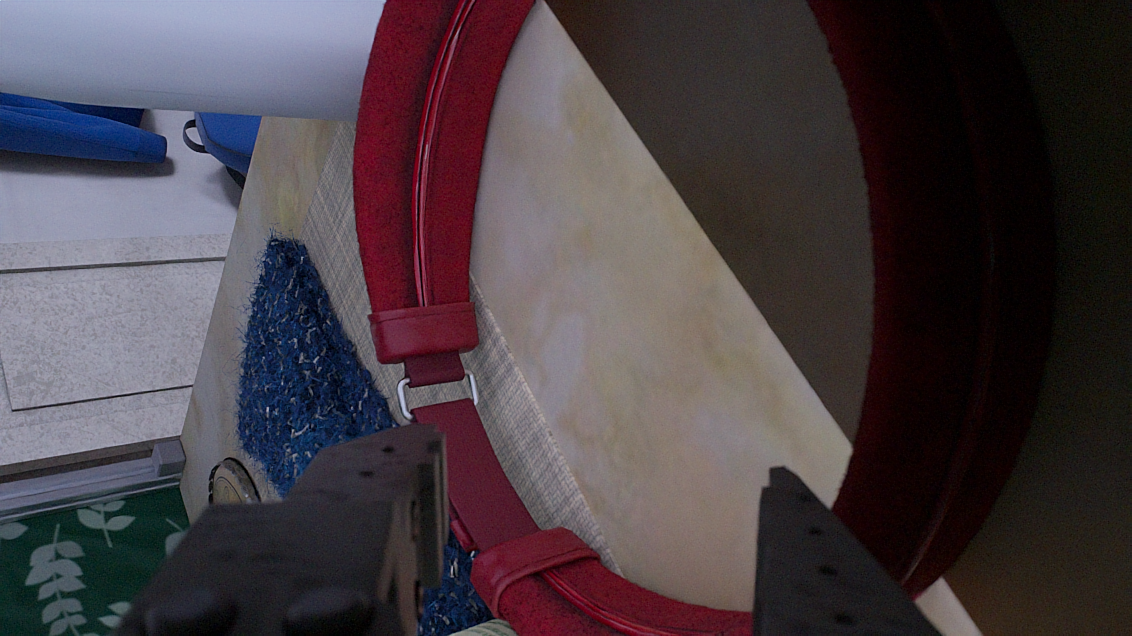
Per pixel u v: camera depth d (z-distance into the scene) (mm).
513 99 286
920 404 138
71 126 1865
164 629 63
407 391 362
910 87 135
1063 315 160
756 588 90
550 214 277
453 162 294
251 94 290
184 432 649
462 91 282
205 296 1627
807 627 83
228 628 65
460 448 289
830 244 197
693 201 229
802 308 205
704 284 229
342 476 117
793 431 211
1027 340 153
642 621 229
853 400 197
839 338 198
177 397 1477
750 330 218
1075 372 159
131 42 259
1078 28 154
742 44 211
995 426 154
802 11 197
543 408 290
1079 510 161
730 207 219
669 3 228
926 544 160
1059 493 164
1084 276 157
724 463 229
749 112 212
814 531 106
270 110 304
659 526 251
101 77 262
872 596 89
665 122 234
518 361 299
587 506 276
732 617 220
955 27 148
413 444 130
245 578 71
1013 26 162
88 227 1875
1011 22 162
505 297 301
